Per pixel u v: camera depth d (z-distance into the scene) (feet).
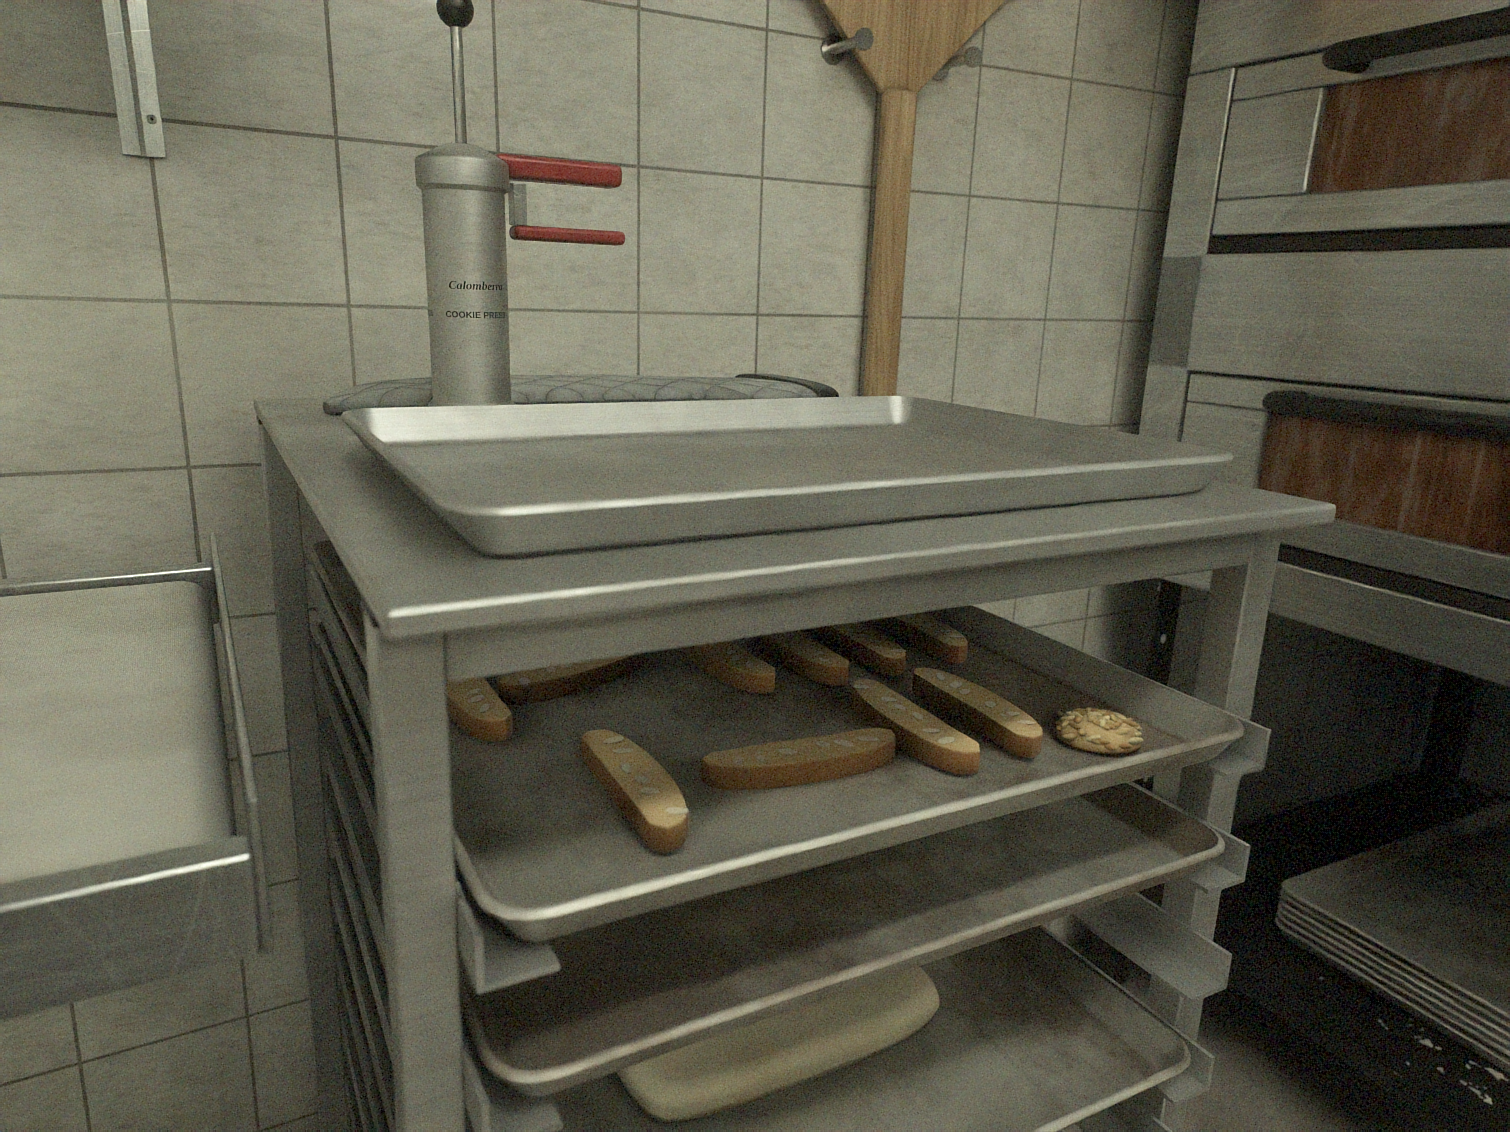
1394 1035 4.332
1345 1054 4.296
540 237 2.419
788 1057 2.123
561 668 2.258
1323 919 4.713
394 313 3.343
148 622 2.332
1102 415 4.959
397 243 3.297
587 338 3.665
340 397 2.716
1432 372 3.674
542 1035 1.585
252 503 3.284
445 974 1.400
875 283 4.037
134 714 1.854
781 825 1.724
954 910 1.938
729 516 1.481
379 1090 2.696
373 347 3.338
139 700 1.914
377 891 2.379
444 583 1.250
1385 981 4.491
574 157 3.491
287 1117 3.860
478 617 1.194
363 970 2.880
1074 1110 2.138
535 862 1.592
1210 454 2.021
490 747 1.976
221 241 3.071
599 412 2.437
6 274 2.857
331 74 3.100
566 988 1.691
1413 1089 4.065
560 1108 2.096
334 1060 3.408
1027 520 1.707
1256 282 4.226
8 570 3.026
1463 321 3.574
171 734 1.779
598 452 2.224
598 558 1.385
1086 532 1.642
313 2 3.036
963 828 2.234
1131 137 4.617
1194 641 5.718
